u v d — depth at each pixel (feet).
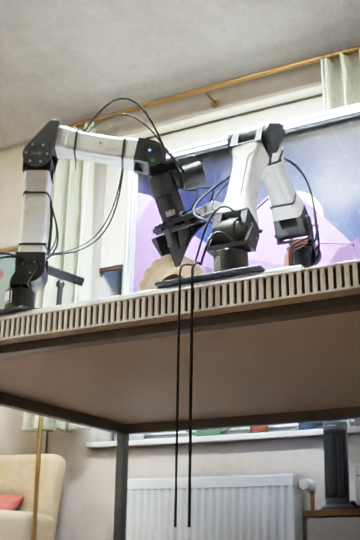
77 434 11.392
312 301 3.824
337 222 7.765
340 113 8.024
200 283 4.192
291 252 5.585
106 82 12.037
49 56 11.372
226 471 10.090
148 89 12.219
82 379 5.944
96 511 10.829
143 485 10.144
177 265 5.417
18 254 5.194
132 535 10.009
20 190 13.580
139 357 5.212
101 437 11.364
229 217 4.640
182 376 5.774
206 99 12.208
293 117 11.268
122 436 8.094
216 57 11.367
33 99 12.513
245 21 10.537
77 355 5.189
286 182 5.397
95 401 6.852
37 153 5.417
